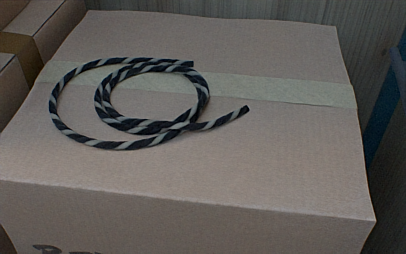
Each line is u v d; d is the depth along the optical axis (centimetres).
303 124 46.5
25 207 43.7
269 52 57.2
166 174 41.2
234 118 46.8
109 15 65.3
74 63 55.2
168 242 44.5
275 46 58.4
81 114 47.7
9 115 51.9
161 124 43.9
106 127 46.0
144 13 65.7
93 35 60.7
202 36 60.5
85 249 48.1
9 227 47.6
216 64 55.1
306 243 41.0
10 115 52.1
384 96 73.0
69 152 43.4
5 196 42.9
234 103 49.2
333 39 60.3
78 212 42.9
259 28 62.1
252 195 39.3
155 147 43.8
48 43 59.4
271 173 41.2
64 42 59.5
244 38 60.0
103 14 65.7
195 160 42.5
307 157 42.8
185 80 52.3
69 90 51.0
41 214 44.2
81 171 41.6
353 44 69.3
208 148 43.7
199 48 58.1
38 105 49.2
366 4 64.2
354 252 41.4
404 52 66.4
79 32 61.5
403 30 66.0
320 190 39.8
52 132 45.6
